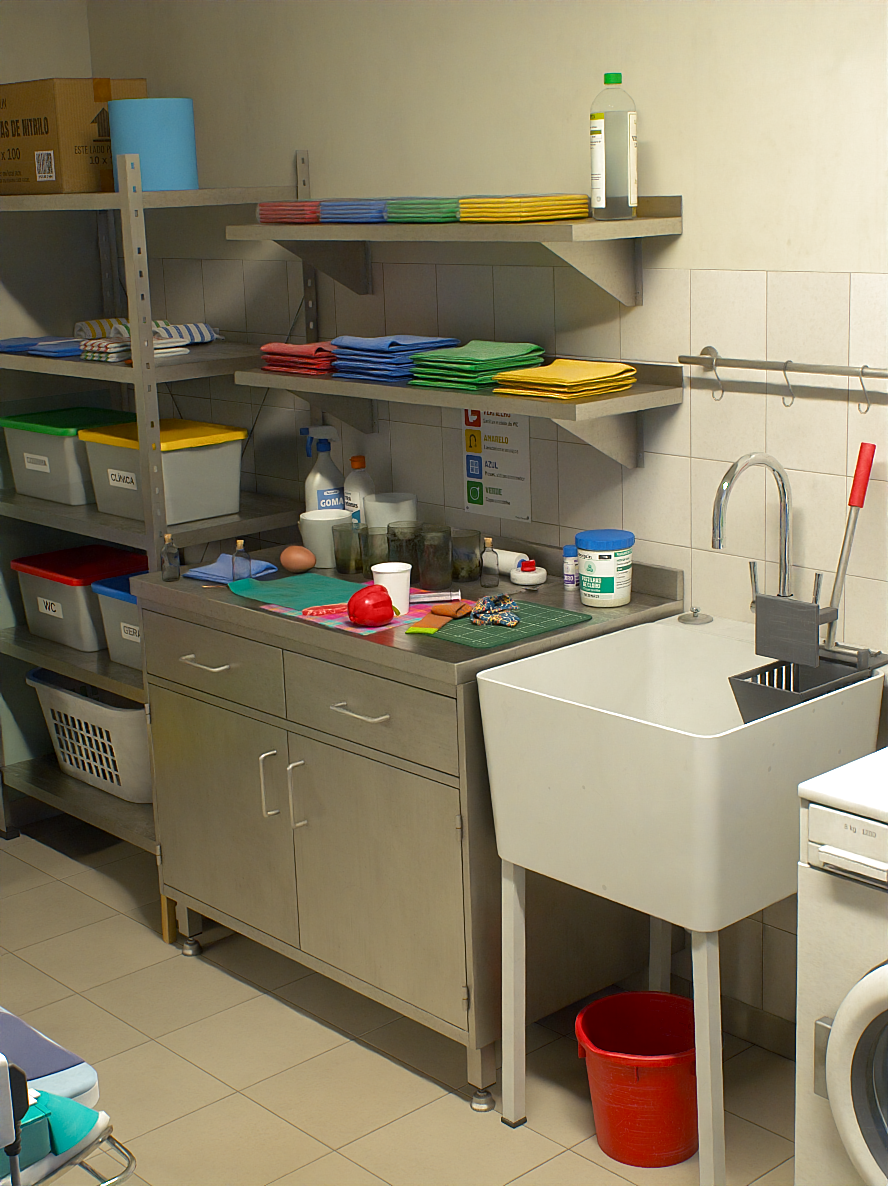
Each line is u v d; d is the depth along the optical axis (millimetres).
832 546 3175
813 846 2558
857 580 3148
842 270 3052
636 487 3506
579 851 2959
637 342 3434
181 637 3745
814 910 2584
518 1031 3218
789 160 3092
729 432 3304
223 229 4384
